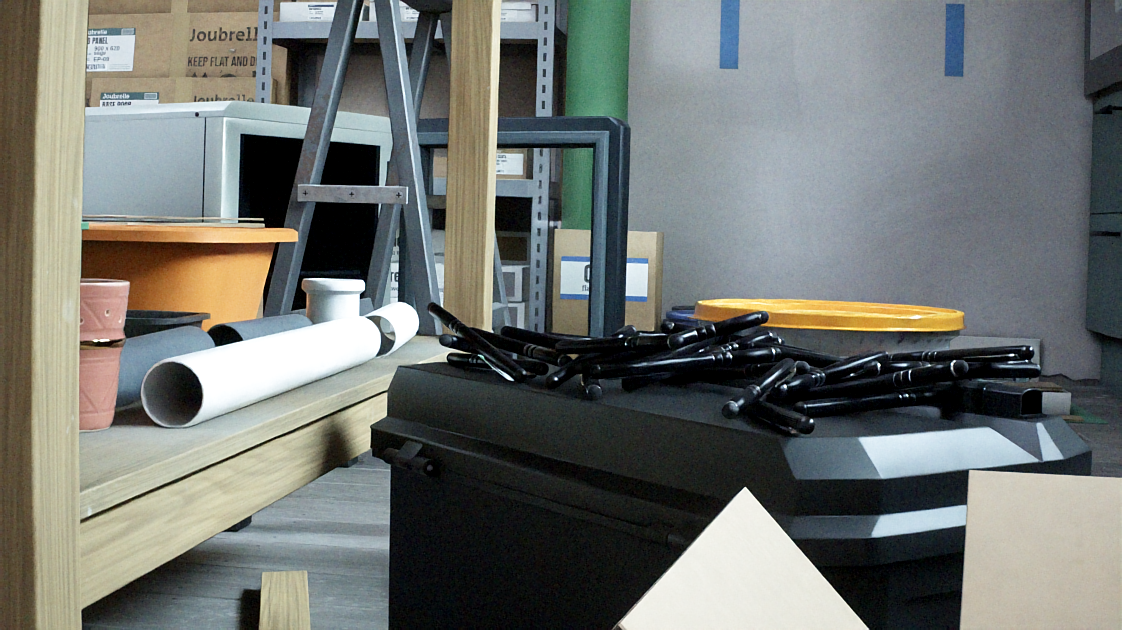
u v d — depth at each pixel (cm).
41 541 61.3
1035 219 400.2
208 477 84.7
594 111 366.2
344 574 164.3
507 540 98.8
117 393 92.7
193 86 406.7
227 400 91.9
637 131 412.3
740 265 410.9
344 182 306.5
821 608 60.4
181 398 93.9
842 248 407.2
